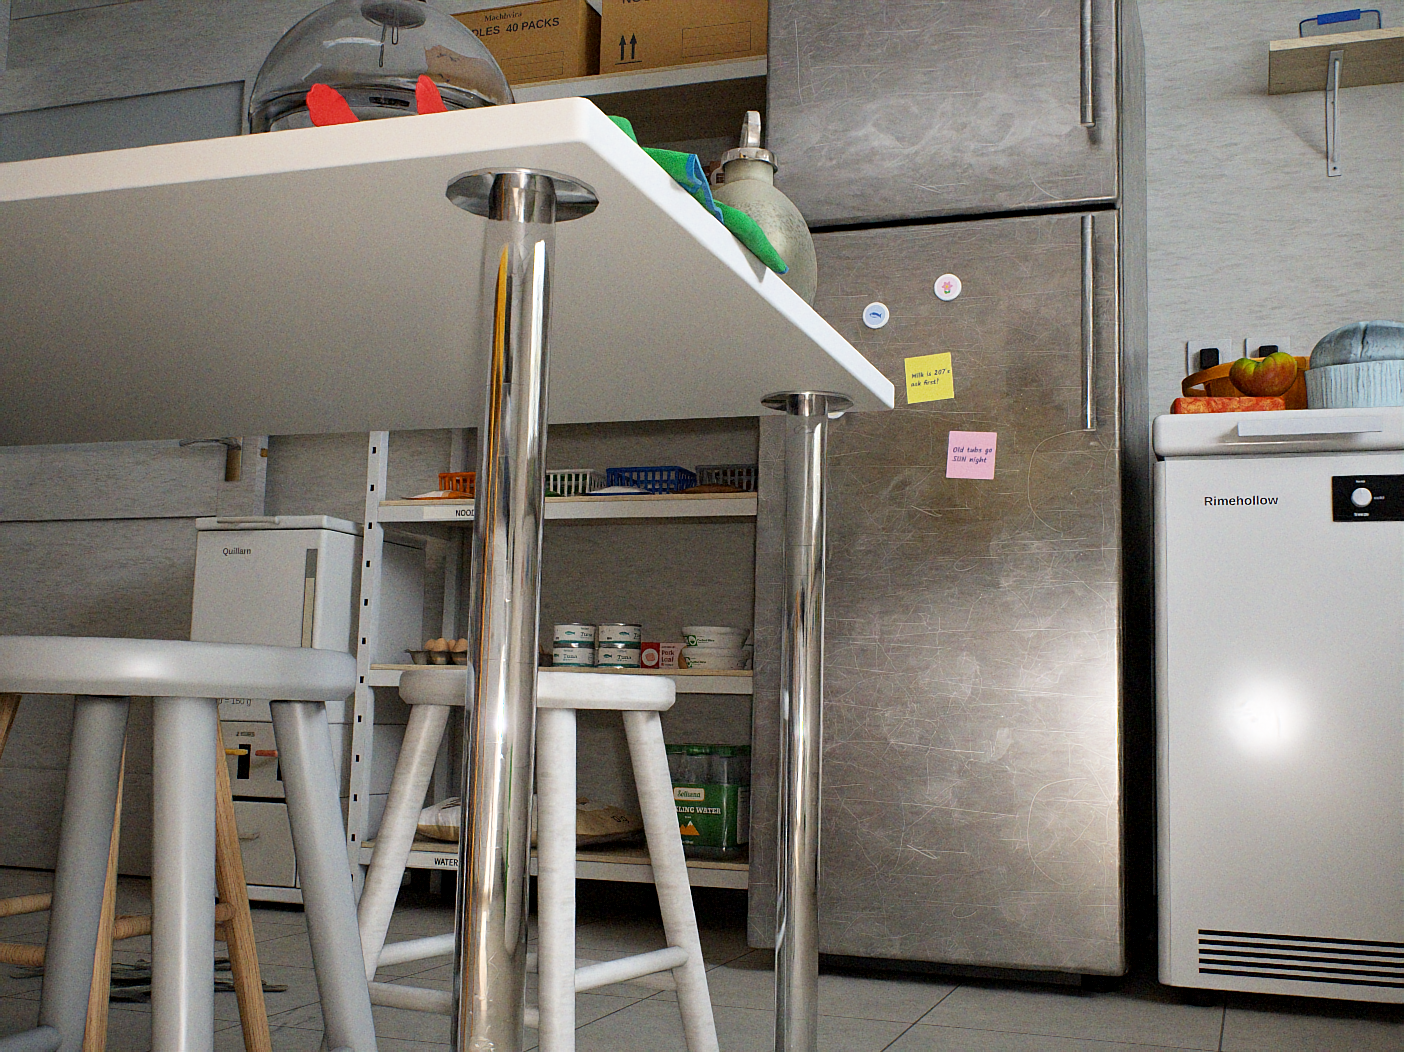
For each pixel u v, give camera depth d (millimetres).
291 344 1307
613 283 1095
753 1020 2133
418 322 1220
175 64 3888
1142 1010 2284
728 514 2987
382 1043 1927
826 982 2454
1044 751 2409
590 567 3489
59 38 4205
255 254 1047
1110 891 2350
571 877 1352
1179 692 2367
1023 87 2555
